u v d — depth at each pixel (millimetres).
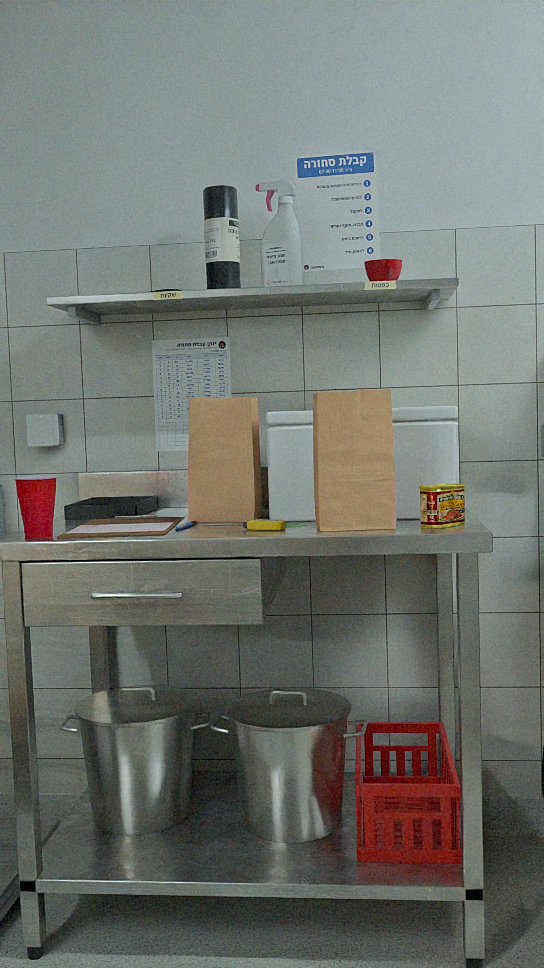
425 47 2315
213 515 2073
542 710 2414
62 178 2431
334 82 2343
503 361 2355
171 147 2396
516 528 2384
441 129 2326
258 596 1807
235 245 2242
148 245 2422
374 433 1829
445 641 2355
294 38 2345
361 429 1825
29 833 1915
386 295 2225
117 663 2518
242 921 2062
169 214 2410
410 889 1844
